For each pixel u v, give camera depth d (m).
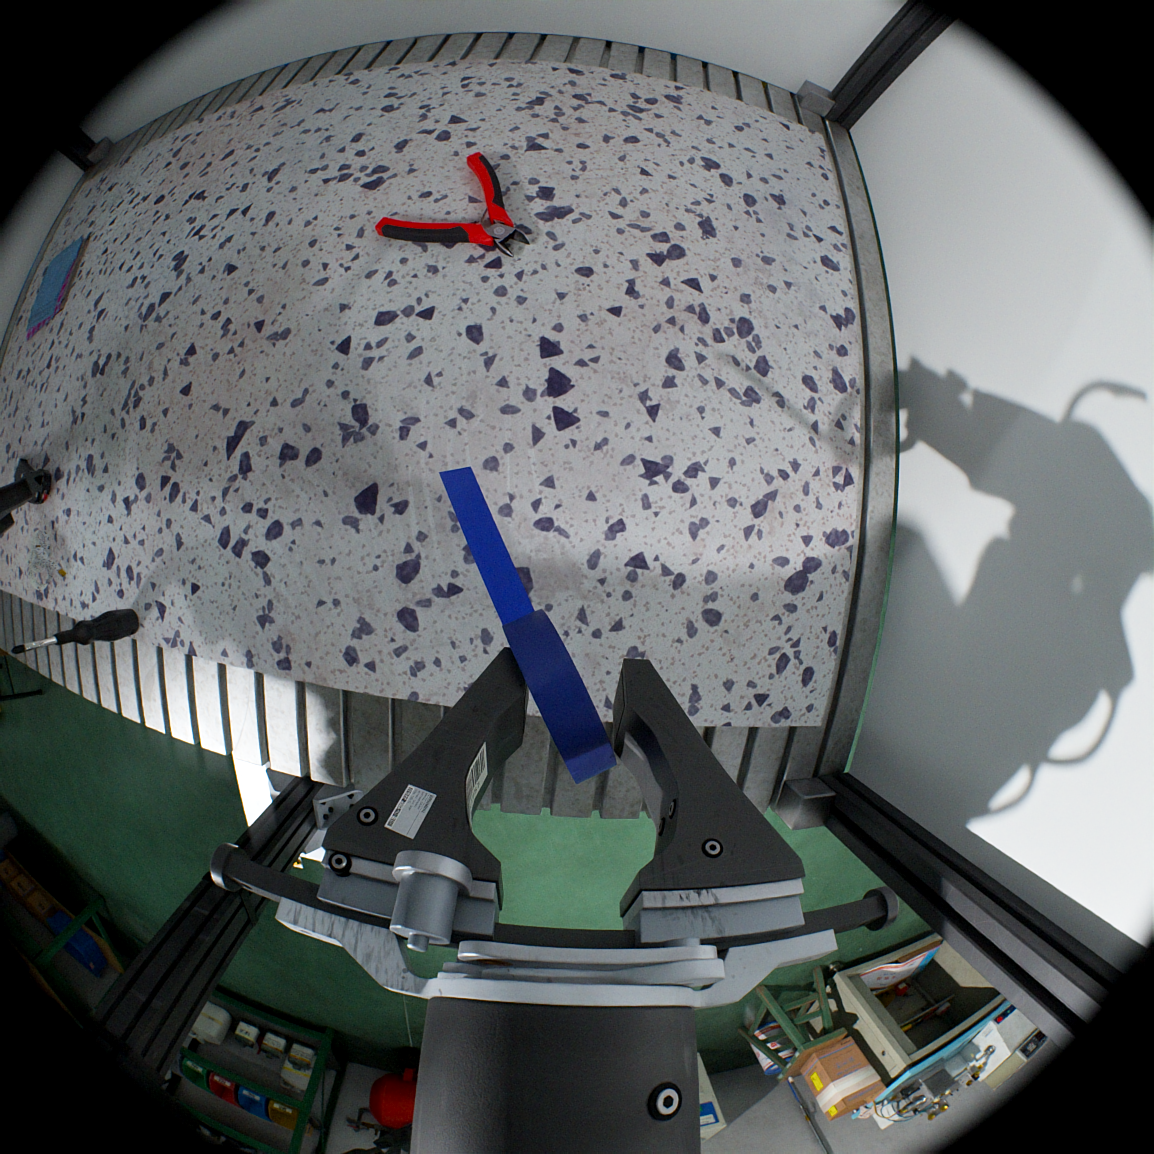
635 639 0.339
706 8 0.199
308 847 0.542
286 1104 0.638
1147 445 0.099
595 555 0.331
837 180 0.327
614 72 0.289
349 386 0.302
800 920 0.078
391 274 0.296
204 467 0.292
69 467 0.265
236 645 0.307
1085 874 0.099
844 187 0.330
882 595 0.363
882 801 0.310
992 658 0.233
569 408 0.320
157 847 1.066
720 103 0.304
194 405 0.285
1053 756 0.161
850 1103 0.621
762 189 0.318
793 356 0.334
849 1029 1.070
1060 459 0.175
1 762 0.890
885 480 0.354
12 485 0.190
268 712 0.316
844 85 0.254
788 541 0.345
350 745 0.337
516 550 0.325
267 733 0.318
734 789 0.108
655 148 0.305
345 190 0.280
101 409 0.267
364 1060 1.238
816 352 0.336
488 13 0.230
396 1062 1.253
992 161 0.144
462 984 0.057
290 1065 0.966
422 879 0.072
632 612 0.337
